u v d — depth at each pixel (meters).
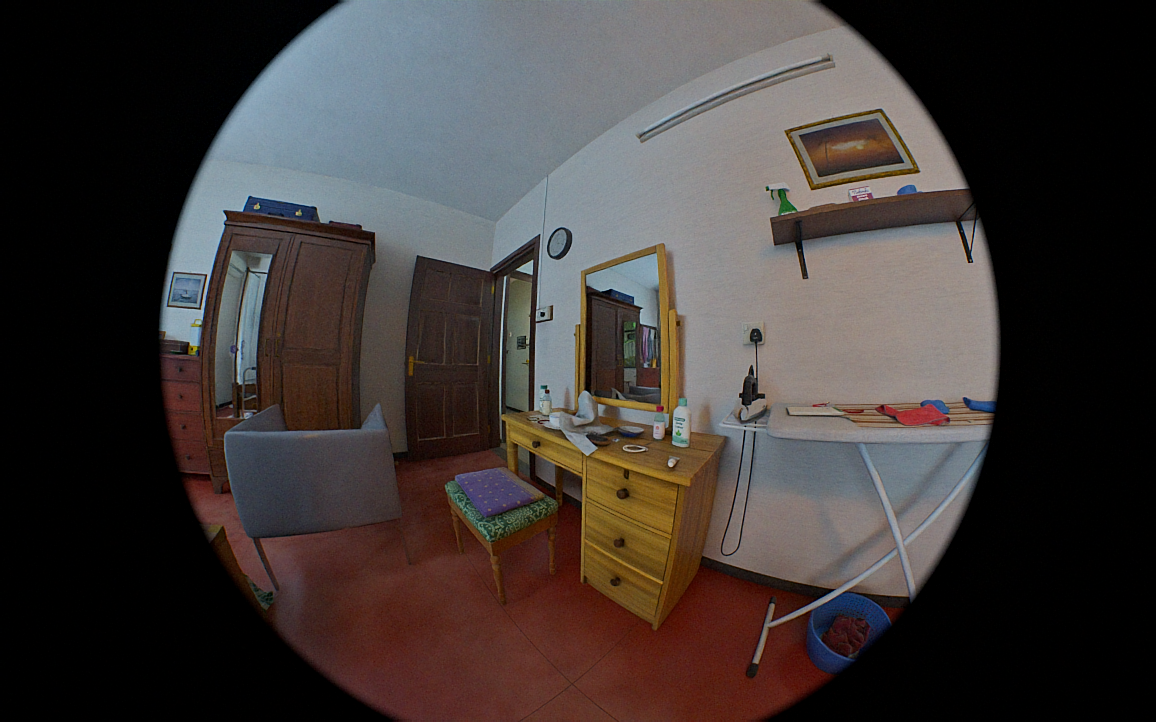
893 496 0.343
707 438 0.837
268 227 0.774
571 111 1.281
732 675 0.259
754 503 0.729
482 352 2.489
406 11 0.377
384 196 1.816
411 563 0.736
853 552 0.386
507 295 2.898
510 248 2.391
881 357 0.460
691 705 0.200
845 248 0.546
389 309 1.942
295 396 0.976
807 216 0.525
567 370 1.605
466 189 2.088
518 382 4.673
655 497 0.616
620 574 0.658
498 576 0.636
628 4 0.510
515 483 0.945
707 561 0.802
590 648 0.457
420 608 0.513
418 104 1.020
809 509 0.567
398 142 1.301
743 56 0.659
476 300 2.462
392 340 1.960
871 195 0.402
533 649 0.443
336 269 1.199
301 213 0.983
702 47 0.685
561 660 0.406
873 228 0.446
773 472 0.702
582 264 1.562
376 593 0.501
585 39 0.738
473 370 2.406
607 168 1.440
